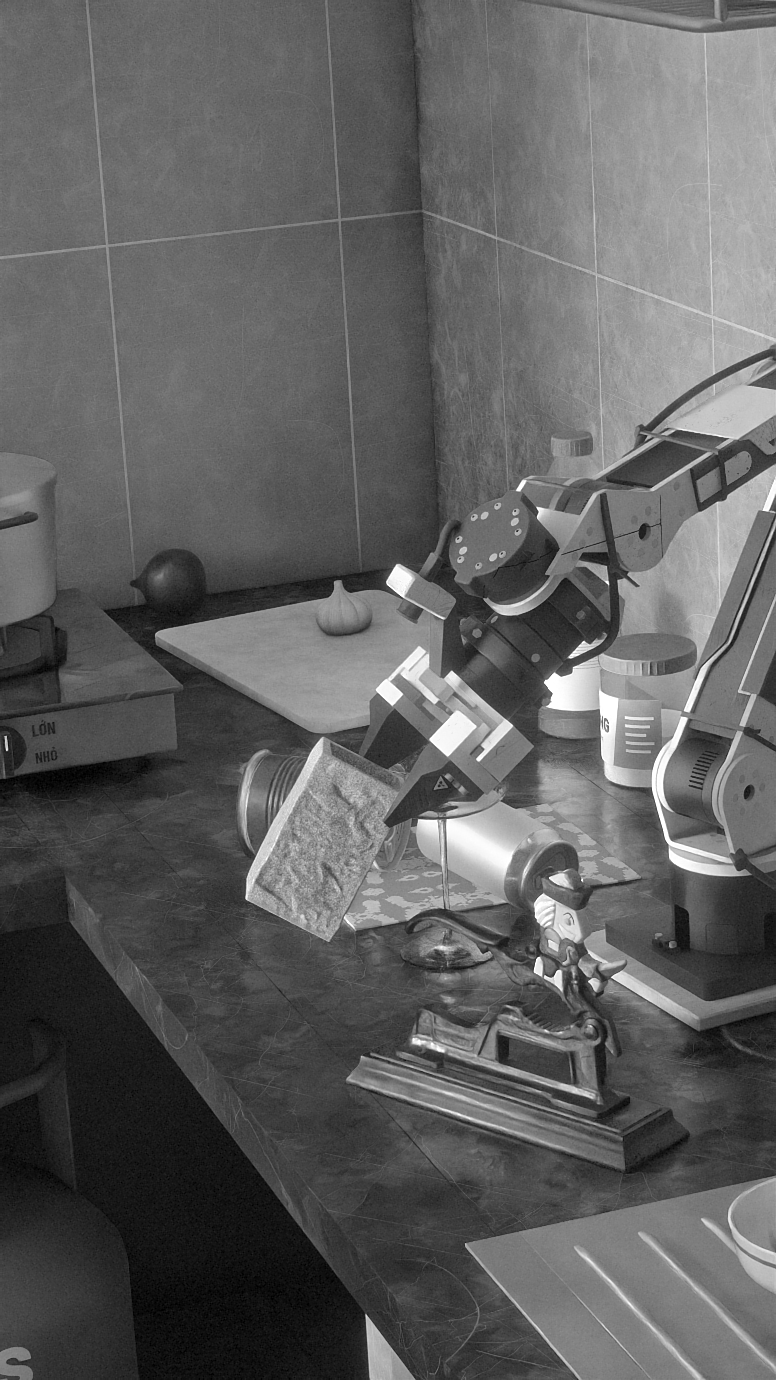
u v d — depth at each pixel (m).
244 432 3.370
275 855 2.118
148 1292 3.602
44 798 2.796
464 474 3.372
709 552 2.808
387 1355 2.017
